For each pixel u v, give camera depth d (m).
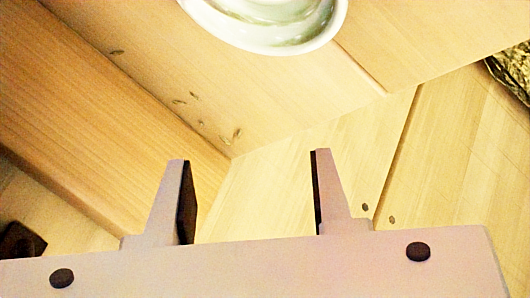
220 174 0.587
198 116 0.573
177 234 0.267
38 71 0.520
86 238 0.534
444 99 0.808
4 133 0.496
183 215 0.269
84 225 0.535
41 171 0.507
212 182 0.581
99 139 0.534
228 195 0.613
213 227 0.598
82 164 0.522
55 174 0.509
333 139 0.698
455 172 0.789
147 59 0.544
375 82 0.493
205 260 0.227
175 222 0.265
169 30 0.515
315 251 0.226
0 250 0.491
